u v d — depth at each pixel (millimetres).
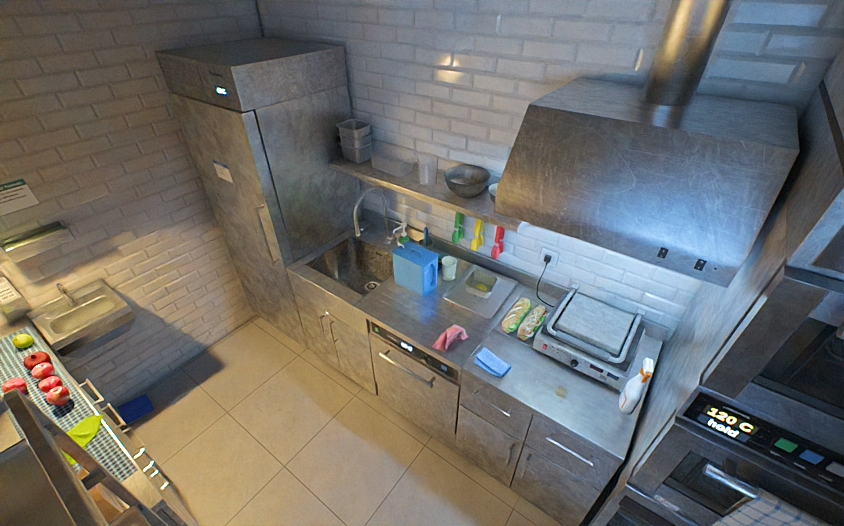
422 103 2010
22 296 1973
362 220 2770
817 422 822
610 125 1112
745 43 1196
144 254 2377
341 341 2393
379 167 2221
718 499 1186
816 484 923
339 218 2569
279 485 2203
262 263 2517
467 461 2305
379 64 2047
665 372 1511
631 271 1792
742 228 957
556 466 1697
